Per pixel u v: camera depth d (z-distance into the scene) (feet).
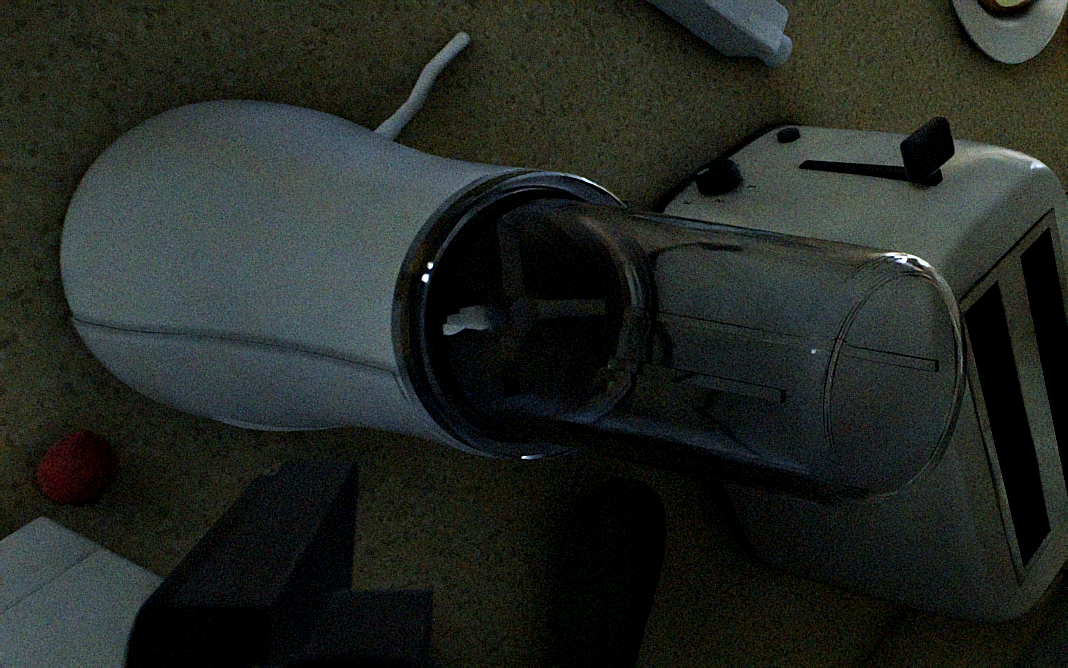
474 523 1.849
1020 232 1.931
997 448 2.125
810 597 2.611
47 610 1.147
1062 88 3.255
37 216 1.312
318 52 1.546
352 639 0.264
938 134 1.848
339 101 1.578
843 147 2.071
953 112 2.819
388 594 0.295
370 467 1.689
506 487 1.890
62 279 1.333
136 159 1.301
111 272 1.269
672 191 2.058
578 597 1.918
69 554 1.227
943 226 1.794
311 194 1.190
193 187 1.248
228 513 0.274
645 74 2.011
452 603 1.836
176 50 1.406
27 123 1.293
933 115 2.750
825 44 2.393
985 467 1.942
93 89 1.340
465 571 1.848
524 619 1.957
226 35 1.449
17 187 1.293
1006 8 2.831
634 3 1.970
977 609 2.079
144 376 1.325
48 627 1.122
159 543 1.466
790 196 1.937
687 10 1.963
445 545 1.811
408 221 1.094
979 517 1.951
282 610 0.222
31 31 1.284
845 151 2.053
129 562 1.193
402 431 1.189
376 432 1.689
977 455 1.915
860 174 1.956
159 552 1.468
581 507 1.952
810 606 2.616
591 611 1.917
